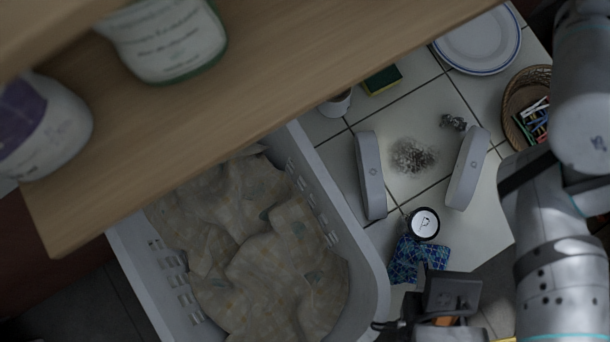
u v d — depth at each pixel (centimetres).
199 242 88.6
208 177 90.7
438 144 97.3
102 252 157.1
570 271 47.7
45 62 51.3
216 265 90.0
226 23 51.6
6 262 111.8
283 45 51.2
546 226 51.5
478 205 95.3
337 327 79.9
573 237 49.5
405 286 93.1
